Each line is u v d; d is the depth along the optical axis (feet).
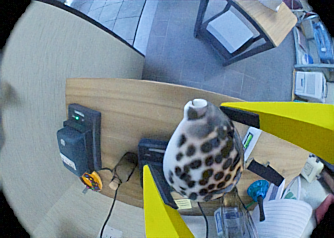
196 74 3.209
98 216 0.797
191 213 1.038
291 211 0.284
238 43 2.094
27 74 0.338
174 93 0.703
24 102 0.373
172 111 0.735
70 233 0.399
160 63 3.219
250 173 0.820
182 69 3.212
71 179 1.043
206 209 0.999
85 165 0.718
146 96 0.724
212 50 2.941
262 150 0.748
